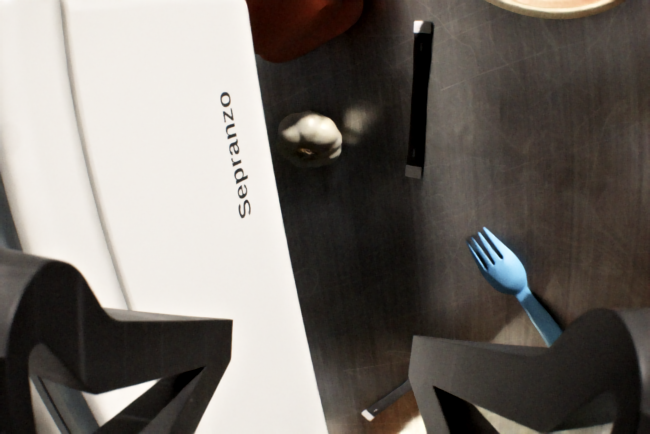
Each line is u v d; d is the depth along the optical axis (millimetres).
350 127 353
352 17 284
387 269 383
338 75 342
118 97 135
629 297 305
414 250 367
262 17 269
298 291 430
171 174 159
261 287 210
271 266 217
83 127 124
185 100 164
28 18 96
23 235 110
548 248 321
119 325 55
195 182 171
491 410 65
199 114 171
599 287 313
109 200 134
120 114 137
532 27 274
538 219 318
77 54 119
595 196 294
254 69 201
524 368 58
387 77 328
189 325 80
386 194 360
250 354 202
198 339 85
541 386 53
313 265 413
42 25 101
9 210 108
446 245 354
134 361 59
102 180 132
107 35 128
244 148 198
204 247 176
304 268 418
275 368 220
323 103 355
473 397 72
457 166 330
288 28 269
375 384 434
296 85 359
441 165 335
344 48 333
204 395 89
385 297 394
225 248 187
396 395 419
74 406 124
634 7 239
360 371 435
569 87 278
